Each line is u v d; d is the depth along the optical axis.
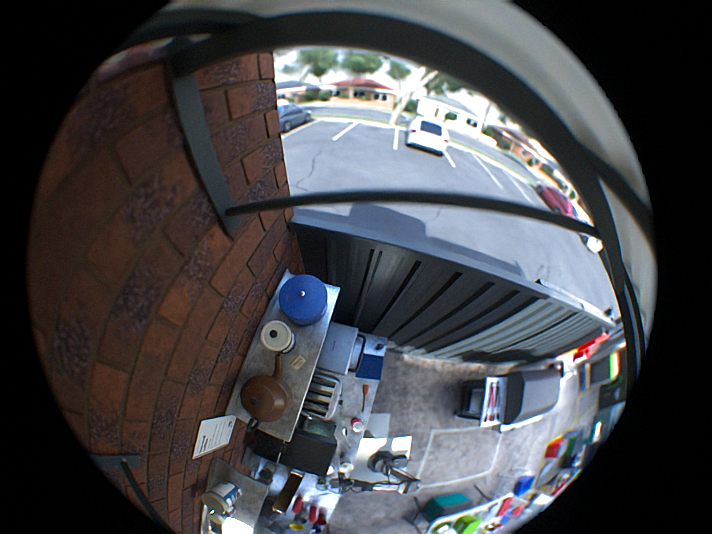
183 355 0.264
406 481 0.445
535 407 0.599
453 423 1.418
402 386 1.776
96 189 0.057
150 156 0.125
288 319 0.660
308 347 0.603
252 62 0.183
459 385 1.714
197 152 0.202
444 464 1.068
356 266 0.829
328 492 0.554
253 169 0.377
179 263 0.245
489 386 0.978
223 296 0.394
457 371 1.829
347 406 0.973
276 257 0.642
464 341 1.285
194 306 0.302
